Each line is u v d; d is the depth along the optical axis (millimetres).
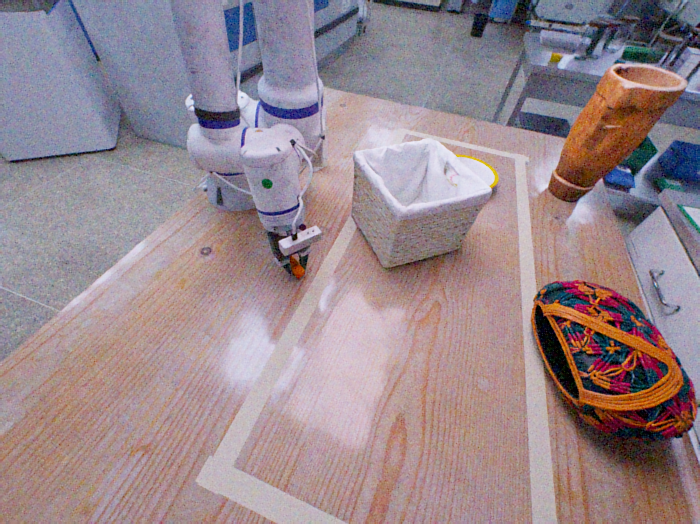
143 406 561
